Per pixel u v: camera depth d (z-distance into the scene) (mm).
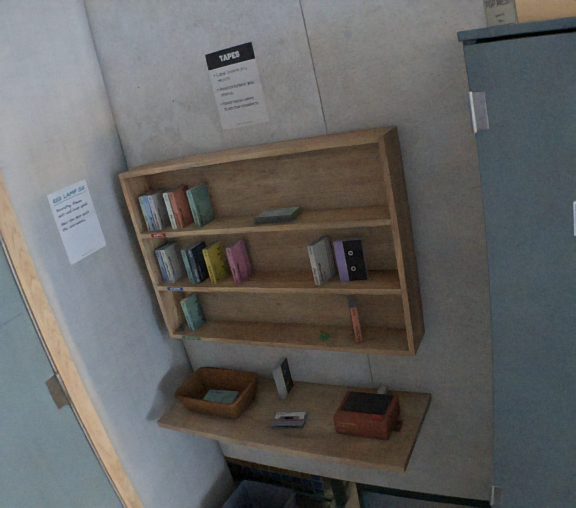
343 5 1078
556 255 670
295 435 1357
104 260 1476
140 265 1610
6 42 1159
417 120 1115
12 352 1186
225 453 1965
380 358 1430
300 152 1271
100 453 1405
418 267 1263
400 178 1146
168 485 1672
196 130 1396
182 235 1417
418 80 1076
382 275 1269
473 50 613
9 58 1172
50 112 1299
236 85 1276
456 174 1125
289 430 1383
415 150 1146
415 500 1932
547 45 567
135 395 1565
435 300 1278
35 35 1238
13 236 1190
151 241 1539
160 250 1518
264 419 1454
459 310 1258
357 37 1096
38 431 1235
